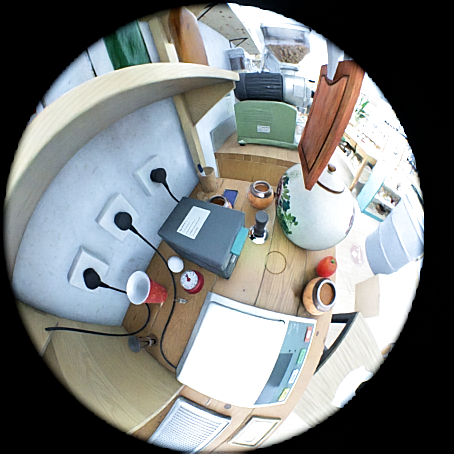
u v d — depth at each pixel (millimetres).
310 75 1216
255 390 110
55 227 116
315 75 1121
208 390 124
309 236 208
